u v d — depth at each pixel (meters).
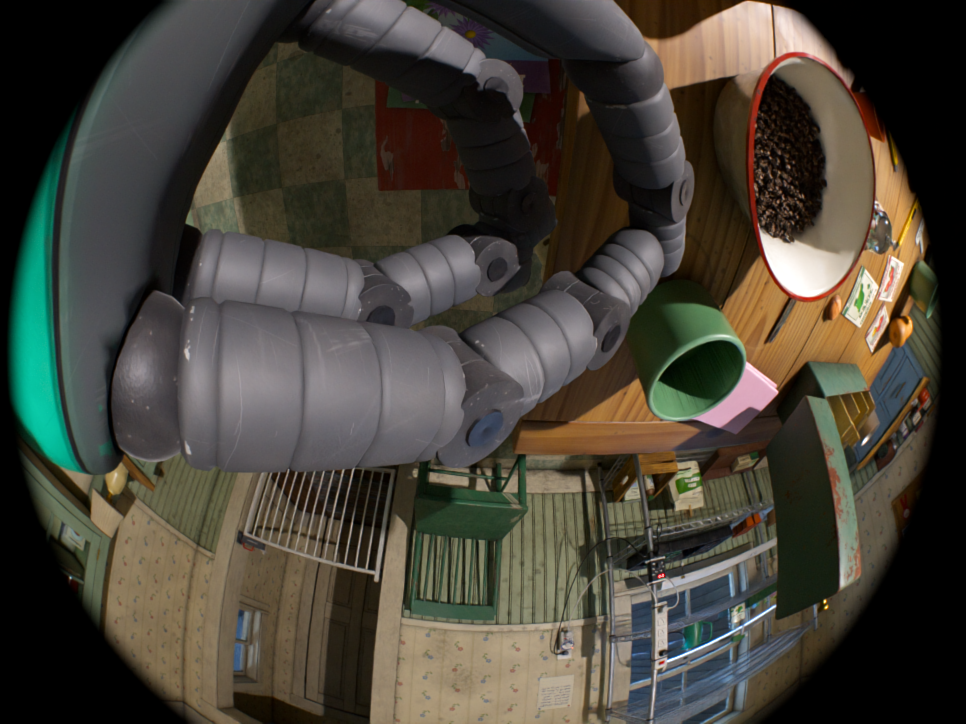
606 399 0.350
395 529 1.610
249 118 0.712
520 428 0.388
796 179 0.148
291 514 2.648
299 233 1.021
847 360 0.288
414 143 0.452
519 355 0.058
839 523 0.126
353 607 2.184
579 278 0.074
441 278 0.085
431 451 0.051
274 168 0.854
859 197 0.092
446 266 0.085
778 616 0.143
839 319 0.243
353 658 1.795
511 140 0.074
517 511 1.256
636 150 0.054
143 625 0.457
